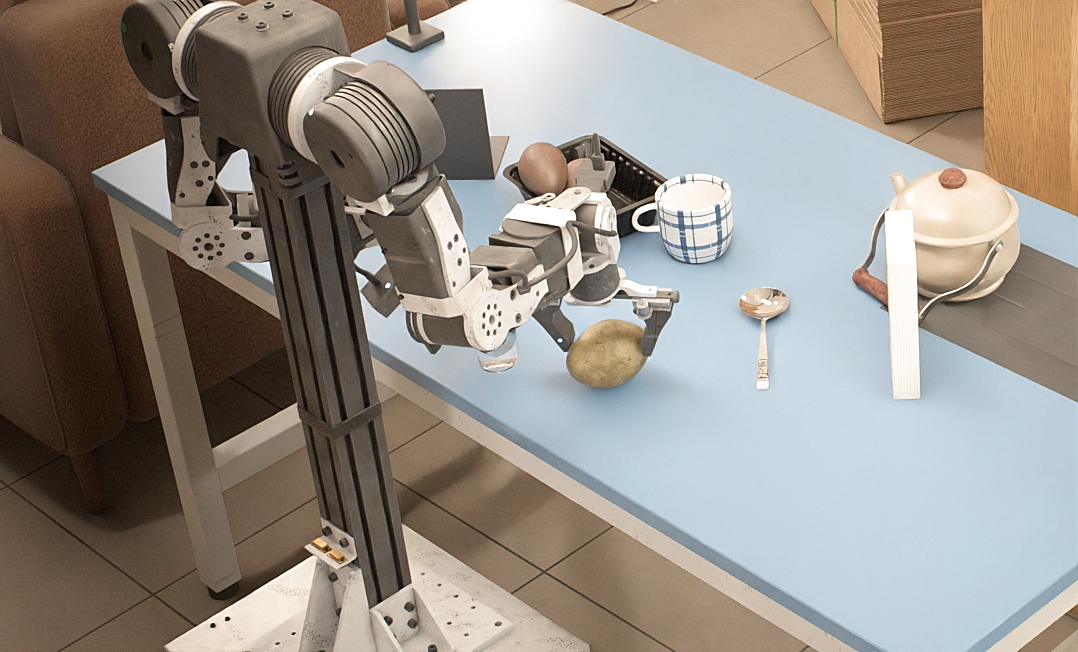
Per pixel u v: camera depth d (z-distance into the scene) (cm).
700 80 323.2
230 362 367.0
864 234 288.3
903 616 229.7
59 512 365.2
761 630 335.8
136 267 314.8
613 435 256.3
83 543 358.5
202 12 230.3
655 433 256.3
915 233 270.7
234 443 340.7
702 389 262.8
